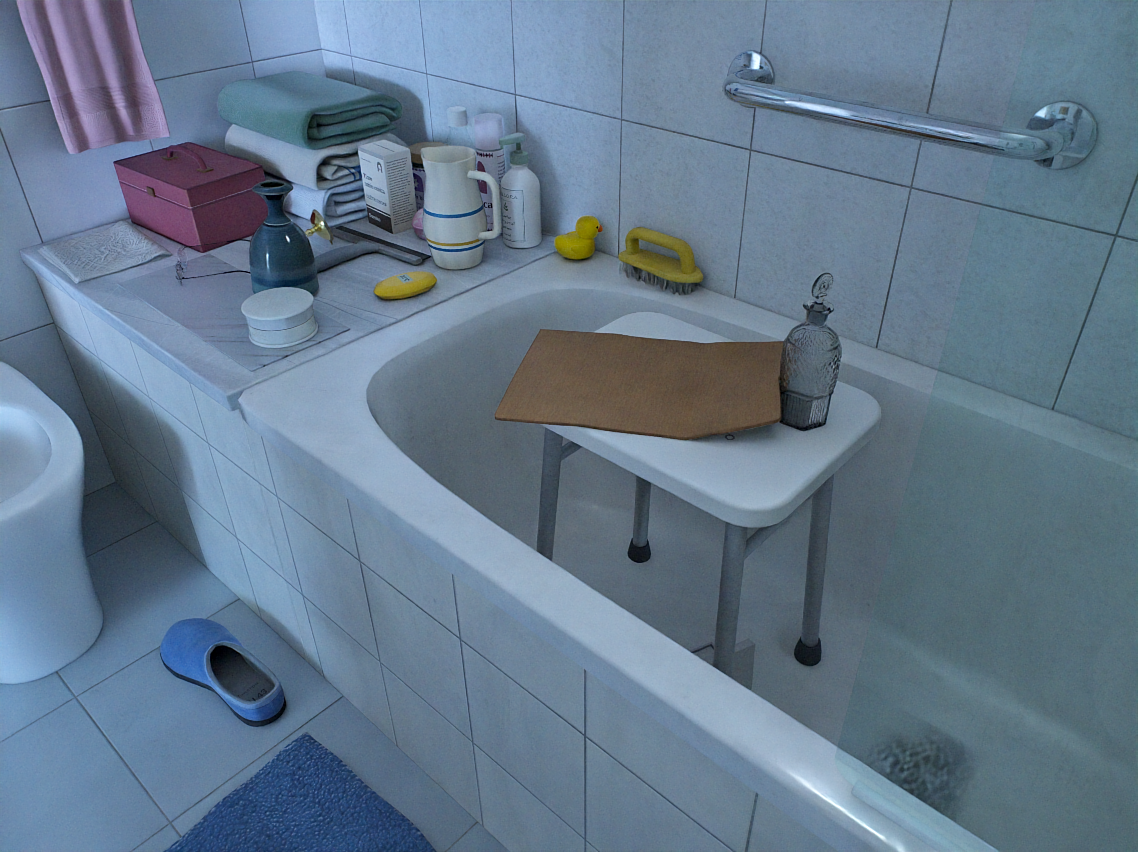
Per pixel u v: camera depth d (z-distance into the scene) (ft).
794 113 3.707
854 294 4.182
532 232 5.178
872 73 3.677
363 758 4.447
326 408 3.801
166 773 4.385
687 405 3.448
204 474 4.768
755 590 4.731
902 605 4.365
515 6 4.859
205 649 4.719
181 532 5.659
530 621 2.865
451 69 5.432
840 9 3.655
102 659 4.993
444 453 4.589
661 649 2.671
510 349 4.757
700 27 4.134
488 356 4.654
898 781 3.796
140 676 4.890
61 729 4.605
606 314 4.842
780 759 2.353
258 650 5.039
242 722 4.632
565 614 2.793
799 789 2.280
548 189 5.300
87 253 5.176
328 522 3.816
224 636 4.825
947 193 3.678
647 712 2.609
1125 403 3.550
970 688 4.157
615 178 4.897
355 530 3.646
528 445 5.018
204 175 5.187
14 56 4.914
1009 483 3.789
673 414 3.393
